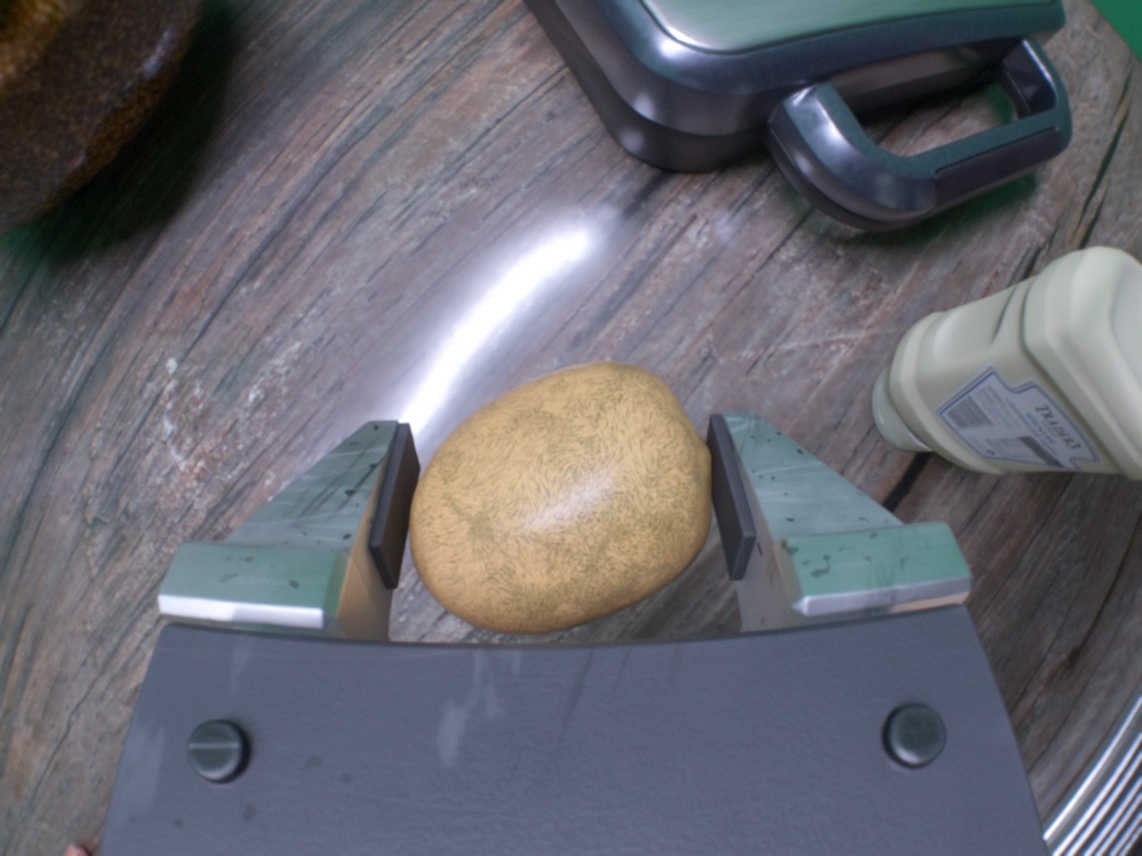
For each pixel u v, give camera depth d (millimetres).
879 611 65
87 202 241
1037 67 199
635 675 51
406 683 50
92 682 228
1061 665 247
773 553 72
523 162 249
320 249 244
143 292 240
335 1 252
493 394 244
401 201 247
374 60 250
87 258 240
